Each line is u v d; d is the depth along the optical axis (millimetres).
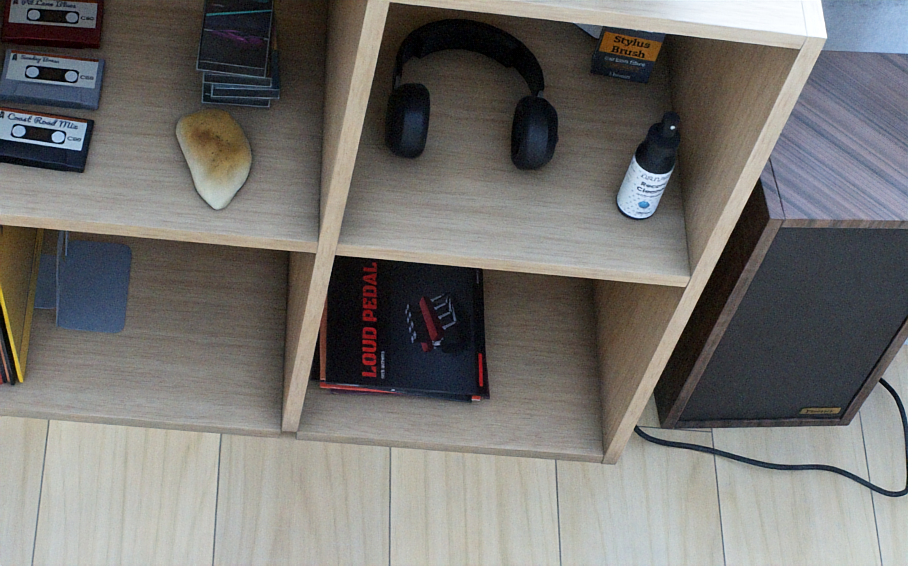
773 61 1672
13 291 2014
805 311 2046
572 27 2044
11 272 1998
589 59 2022
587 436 2181
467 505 2123
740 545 2153
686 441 2222
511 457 2169
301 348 1978
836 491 2217
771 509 2188
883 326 2092
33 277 2144
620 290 2164
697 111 1907
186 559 2027
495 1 1549
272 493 2090
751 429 2247
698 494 2183
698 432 2232
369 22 1570
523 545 2106
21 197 1795
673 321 1940
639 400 2068
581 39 2037
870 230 1928
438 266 2257
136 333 2157
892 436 2276
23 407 2077
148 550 2025
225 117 1862
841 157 1948
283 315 2205
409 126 1846
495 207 1885
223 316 2190
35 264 2155
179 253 2229
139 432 2105
